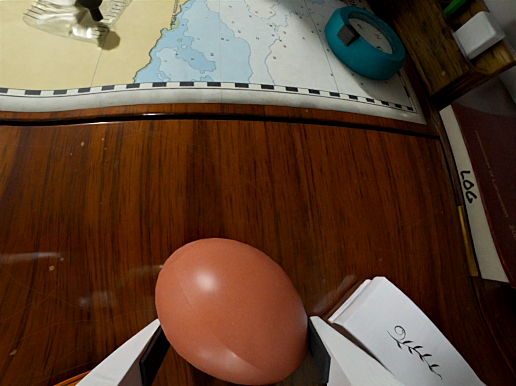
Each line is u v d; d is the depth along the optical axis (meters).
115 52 0.148
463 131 0.196
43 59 0.132
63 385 0.088
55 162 0.117
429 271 0.162
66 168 0.118
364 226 0.157
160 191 0.131
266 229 0.140
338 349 0.069
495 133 0.218
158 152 0.137
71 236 0.109
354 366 0.058
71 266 0.105
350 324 0.112
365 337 0.105
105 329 0.100
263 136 0.157
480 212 0.180
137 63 0.149
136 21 0.160
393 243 0.159
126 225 0.121
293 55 0.186
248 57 0.173
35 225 0.105
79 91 0.133
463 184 0.199
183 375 0.103
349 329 0.110
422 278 0.158
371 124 0.186
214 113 0.153
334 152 0.167
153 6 0.169
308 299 0.133
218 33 0.175
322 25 0.212
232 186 0.142
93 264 0.109
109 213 0.120
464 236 0.180
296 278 0.136
